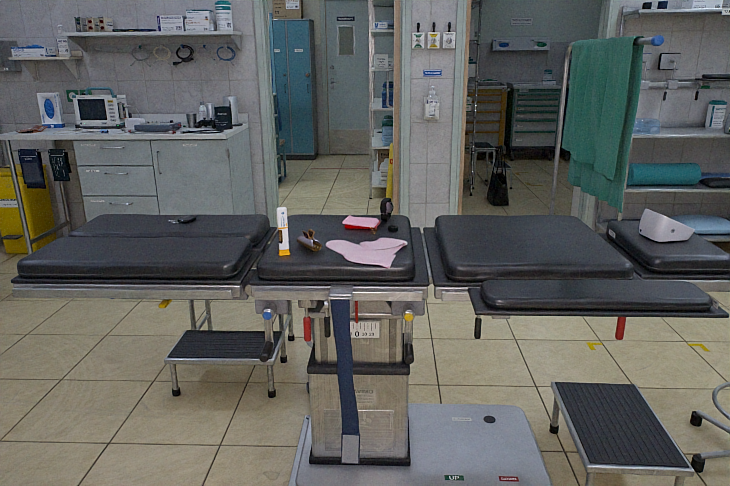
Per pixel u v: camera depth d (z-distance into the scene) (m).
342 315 1.418
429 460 1.840
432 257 1.654
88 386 2.458
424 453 1.872
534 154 7.954
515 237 1.671
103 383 2.480
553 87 7.157
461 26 3.818
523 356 2.672
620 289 1.318
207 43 3.927
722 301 3.237
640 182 3.792
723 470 1.933
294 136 7.551
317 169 7.052
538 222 1.810
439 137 4.072
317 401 1.758
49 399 2.368
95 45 3.947
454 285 1.472
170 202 3.695
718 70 3.855
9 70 3.963
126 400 2.356
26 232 3.824
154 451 2.050
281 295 1.469
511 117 7.347
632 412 1.904
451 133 4.059
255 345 2.405
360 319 1.685
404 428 1.778
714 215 4.176
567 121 1.735
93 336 2.896
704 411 2.251
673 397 2.343
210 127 3.859
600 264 1.454
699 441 2.078
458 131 4.041
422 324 2.994
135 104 4.080
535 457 1.850
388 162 5.792
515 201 5.453
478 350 2.727
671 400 2.323
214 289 1.480
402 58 3.898
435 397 2.357
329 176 6.641
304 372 2.551
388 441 1.794
